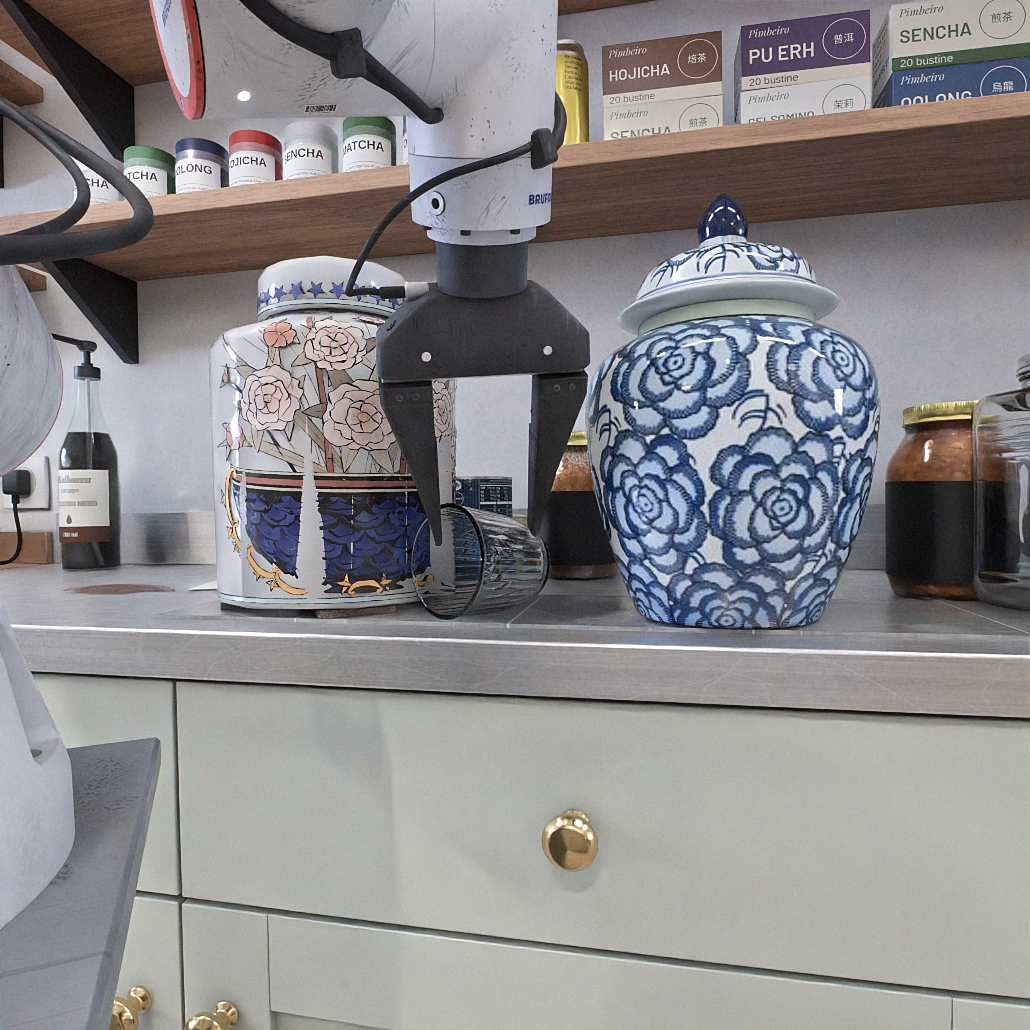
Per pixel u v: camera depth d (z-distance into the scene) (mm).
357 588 507
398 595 522
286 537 500
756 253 431
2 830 143
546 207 375
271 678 463
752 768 410
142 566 1007
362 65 263
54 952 133
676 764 419
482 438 944
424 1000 457
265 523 504
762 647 399
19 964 129
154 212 814
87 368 954
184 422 1041
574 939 435
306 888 474
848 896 400
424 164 352
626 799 426
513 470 936
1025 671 368
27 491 1080
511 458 936
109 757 238
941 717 388
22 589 732
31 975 126
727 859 414
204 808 489
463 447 950
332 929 471
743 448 397
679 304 447
